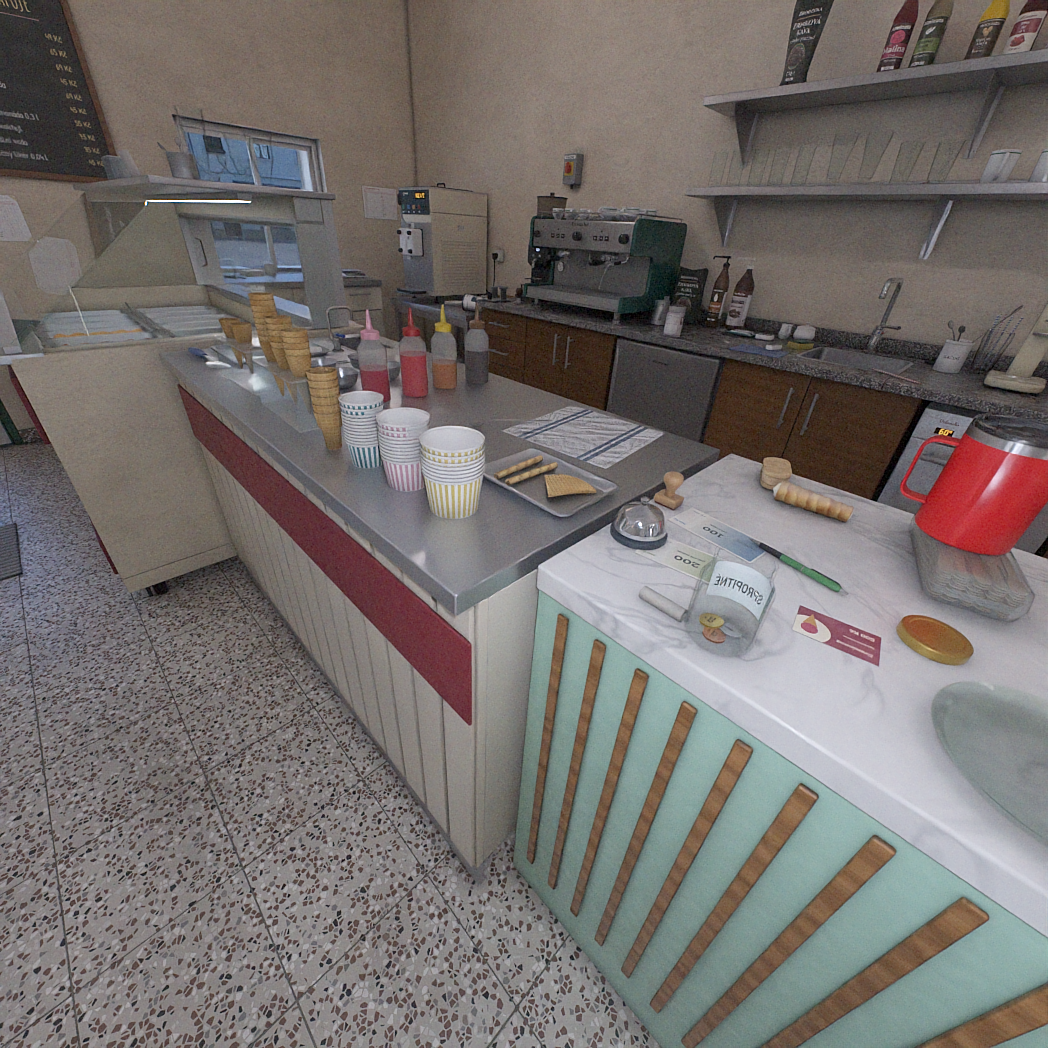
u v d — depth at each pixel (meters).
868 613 0.567
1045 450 0.524
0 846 1.074
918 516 0.654
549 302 3.000
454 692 0.710
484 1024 0.873
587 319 2.466
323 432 0.874
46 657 1.529
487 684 0.701
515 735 0.853
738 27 2.072
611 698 0.612
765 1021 0.611
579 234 2.368
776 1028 0.600
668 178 2.487
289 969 0.923
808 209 2.113
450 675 0.699
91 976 0.901
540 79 2.808
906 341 2.017
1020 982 0.364
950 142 1.748
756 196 2.075
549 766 0.799
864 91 1.754
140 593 1.807
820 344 2.177
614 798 0.688
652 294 2.463
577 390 2.661
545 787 0.837
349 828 1.143
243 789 1.208
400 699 0.947
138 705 1.398
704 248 2.478
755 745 0.470
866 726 0.431
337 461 0.850
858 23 1.812
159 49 2.608
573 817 0.799
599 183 2.766
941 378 1.694
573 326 2.531
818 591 0.598
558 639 0.640
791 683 0.469
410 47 3.438
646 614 0.545
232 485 1.446
